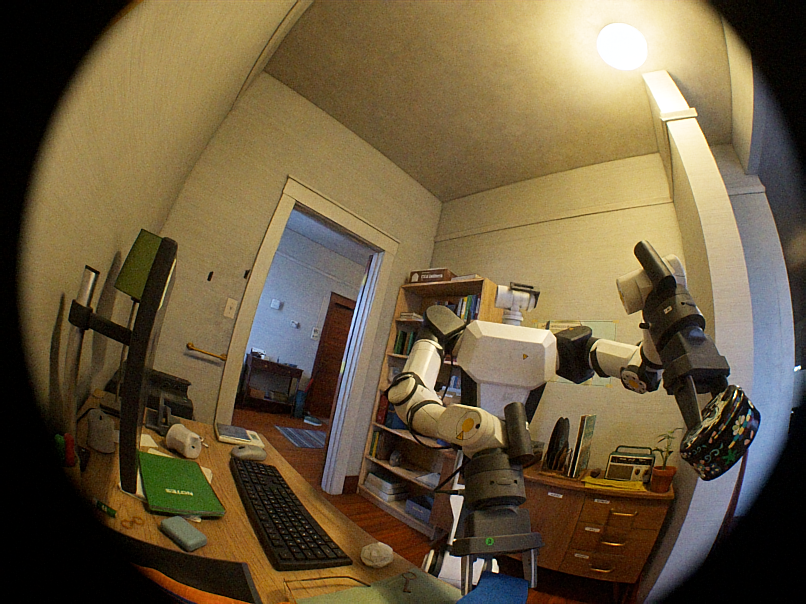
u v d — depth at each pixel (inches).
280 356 170.75
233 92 48.11
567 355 29.68
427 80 67.77
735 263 26.02
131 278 20.94
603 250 70.79
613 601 22.62
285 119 74.04
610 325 63.17
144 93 11.51
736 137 40.37
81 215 10.24
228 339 61.14
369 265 101.60
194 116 30.08
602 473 47.17
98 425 11.05
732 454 5.02
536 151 83.50
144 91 11.32
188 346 53.31
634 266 63.18
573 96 60.21
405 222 107.25
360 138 94.30
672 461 39.49
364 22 52.17
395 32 54.48
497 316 83.01
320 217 83.14
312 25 52.90
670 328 11.62
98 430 10.91
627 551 26.84
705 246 30.73
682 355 9.81
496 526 11.31
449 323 33.31
